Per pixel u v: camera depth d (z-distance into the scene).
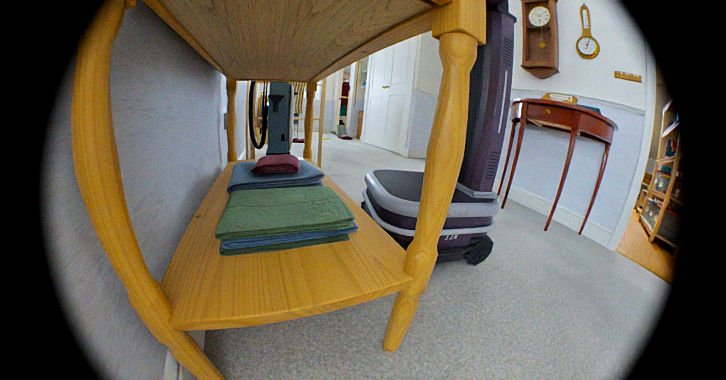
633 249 0.690
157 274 0.229
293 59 0.484
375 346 0.385
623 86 0.534
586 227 0.899
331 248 0.336
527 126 1.281
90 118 0.064
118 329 0.101
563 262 0.666
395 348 0.362
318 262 0.298
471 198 0.621
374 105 3.431
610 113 0.672
